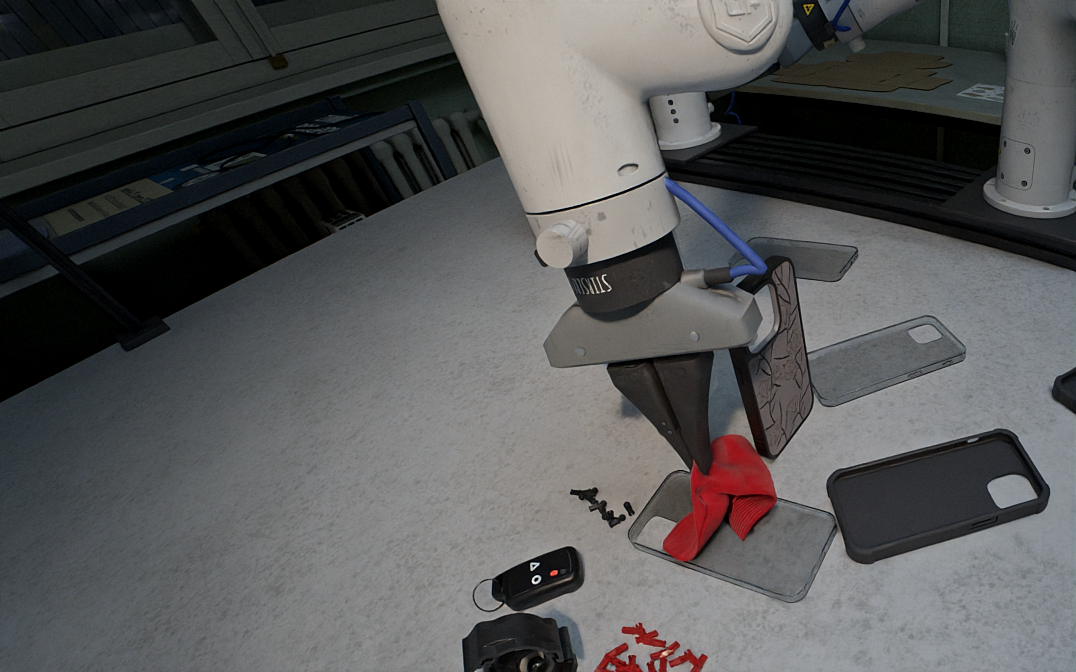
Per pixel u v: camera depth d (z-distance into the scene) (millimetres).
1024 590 392
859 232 719
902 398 512
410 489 435
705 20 215
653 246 268
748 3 219
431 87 1335
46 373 809
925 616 378
